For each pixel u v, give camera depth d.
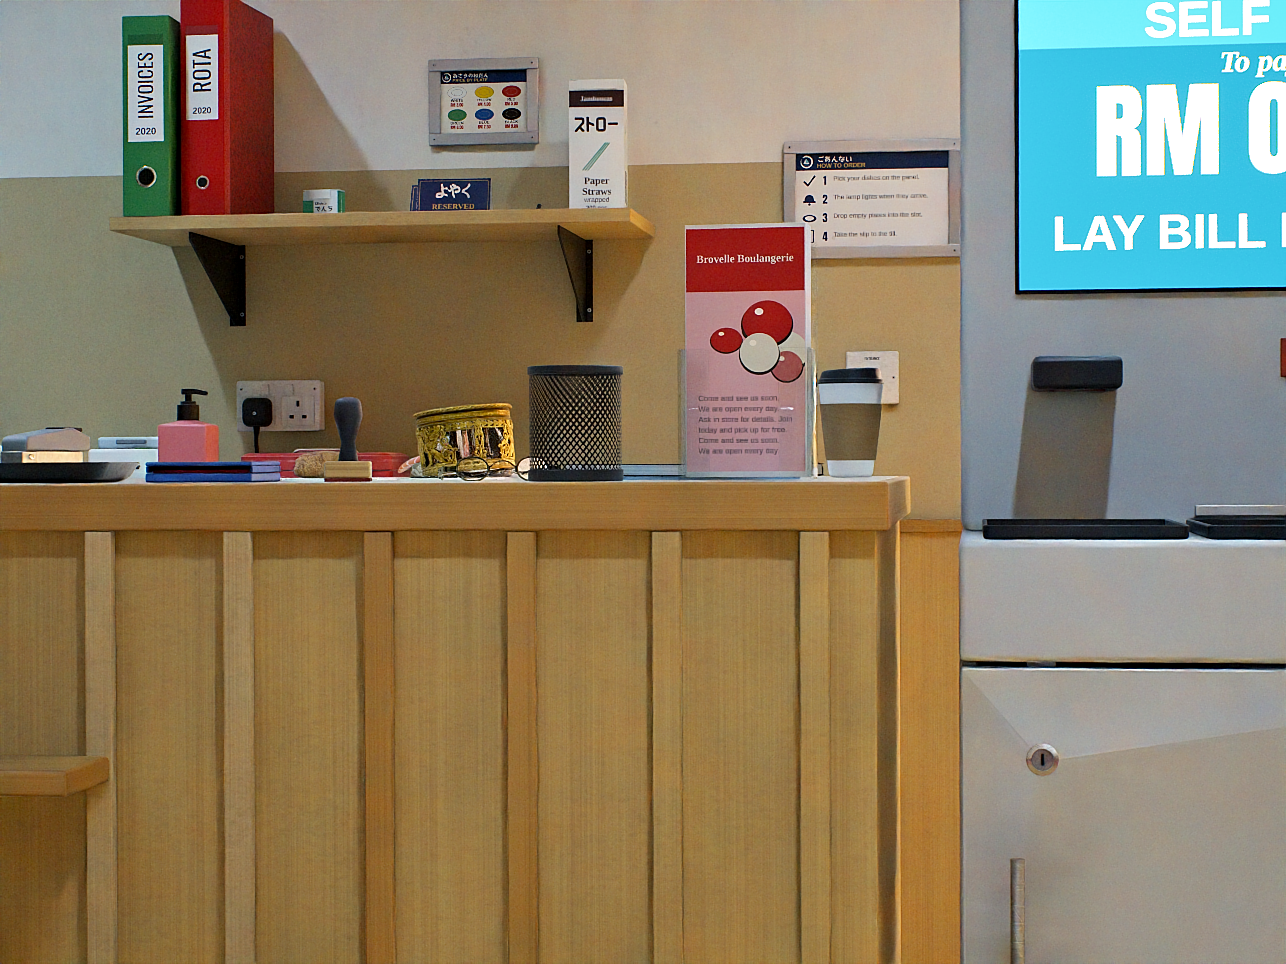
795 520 1.983
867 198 4.058
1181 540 2.023
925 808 4.042
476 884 2.034
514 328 4.146
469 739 2.034
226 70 3.943
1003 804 2.032
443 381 4.164
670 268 4.109
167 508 2.055
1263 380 2.273
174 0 4.221
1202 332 2.280
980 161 2.306
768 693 1.999
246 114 4.039
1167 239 2.278
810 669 1.984
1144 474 2.288
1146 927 2.017
